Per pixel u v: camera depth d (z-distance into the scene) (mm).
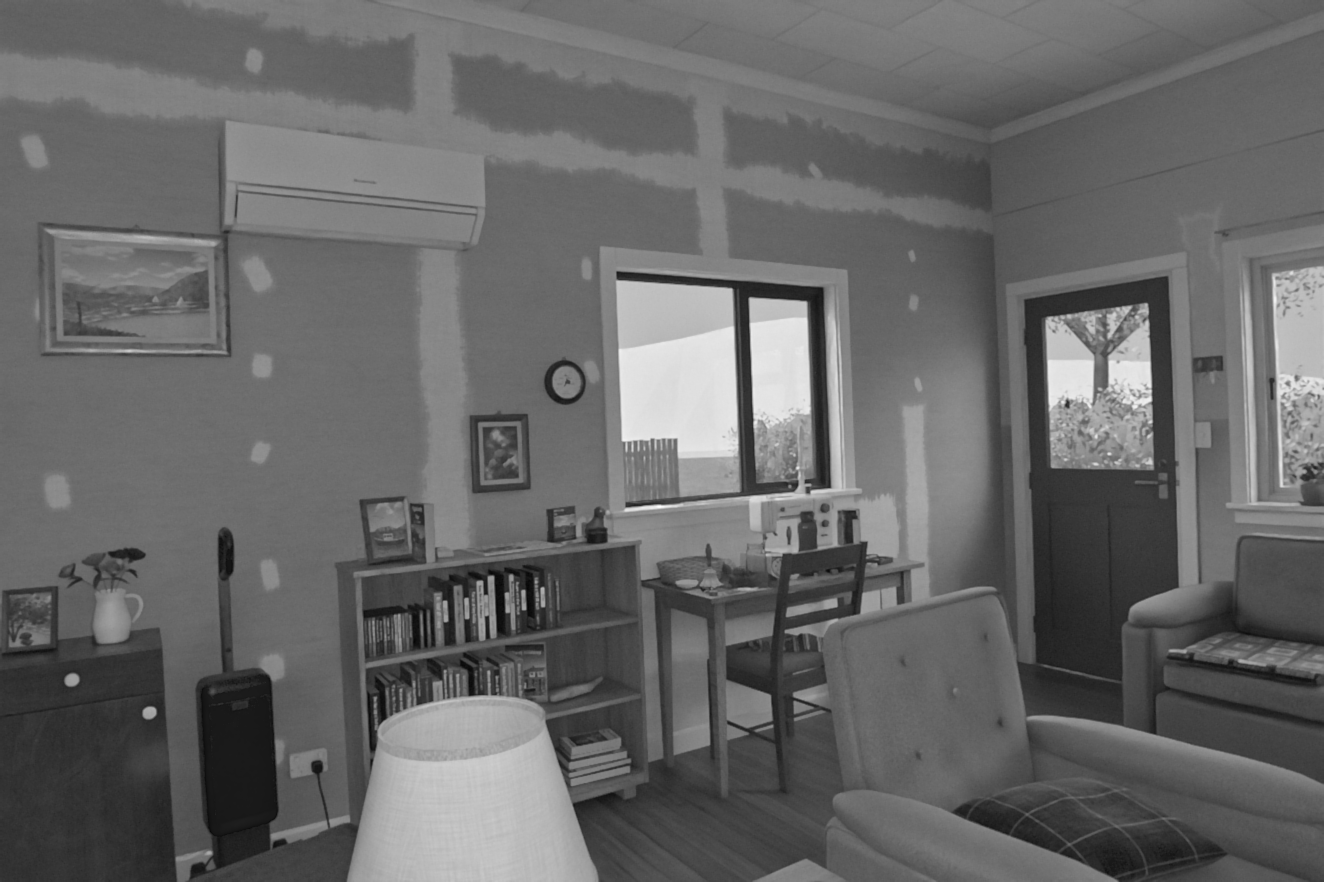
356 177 2653
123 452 2486
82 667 2156
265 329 2702
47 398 2385
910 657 1868
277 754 2697
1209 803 1743
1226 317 3663
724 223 3686
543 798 854
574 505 3280
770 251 3821
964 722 1939
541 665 3037
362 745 2578
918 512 4312
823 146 4005
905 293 4287
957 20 3312
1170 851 1541
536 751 867
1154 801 1834
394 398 2920
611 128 3393
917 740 1834
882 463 4178
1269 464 3630
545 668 3037
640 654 3099
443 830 799
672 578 3260
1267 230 3523
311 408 2774
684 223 3574
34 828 2089
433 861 791
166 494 2545
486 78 3114
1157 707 3087
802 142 3935
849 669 1801
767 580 3158
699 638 3581
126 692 2208
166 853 2247
